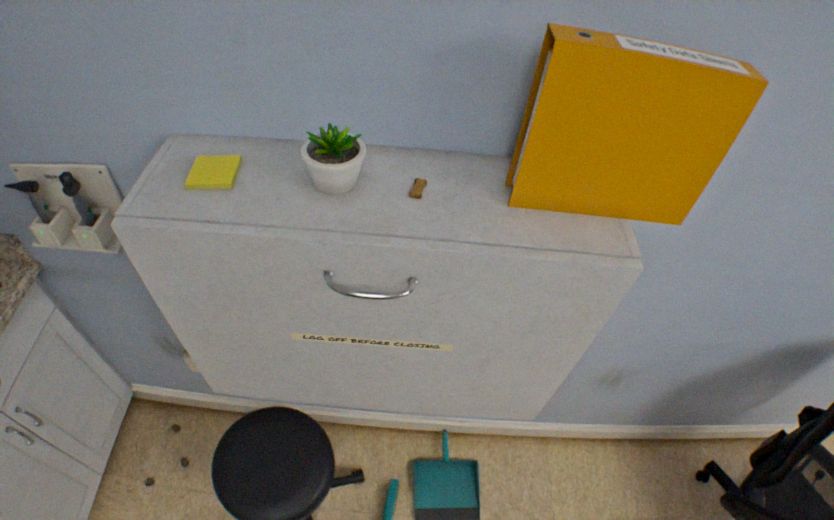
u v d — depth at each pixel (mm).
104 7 589
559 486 1673
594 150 604
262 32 630
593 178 642
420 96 705
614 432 1750
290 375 967
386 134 764
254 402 1701
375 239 636
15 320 1047
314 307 758
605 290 681
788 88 625
